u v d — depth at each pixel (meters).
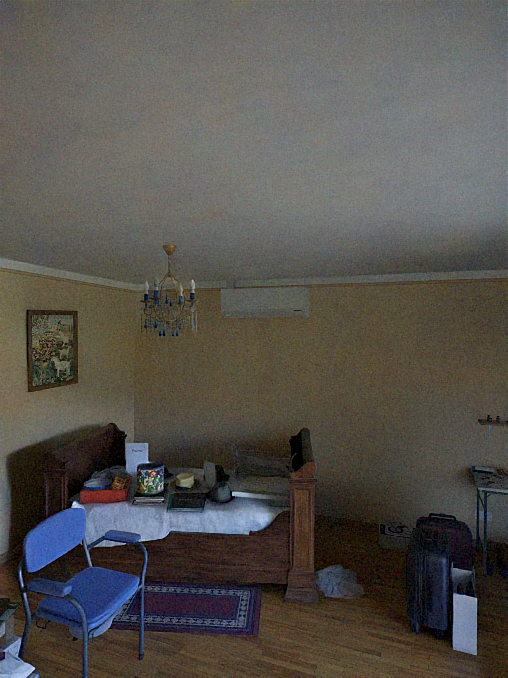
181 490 3.658
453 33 0.887
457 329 3.972
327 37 0.903
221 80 1.057
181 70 1.019
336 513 4.356
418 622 2.705
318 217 2.246
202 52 0.954
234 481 3.907
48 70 1.024
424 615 2.685
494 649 2.621
